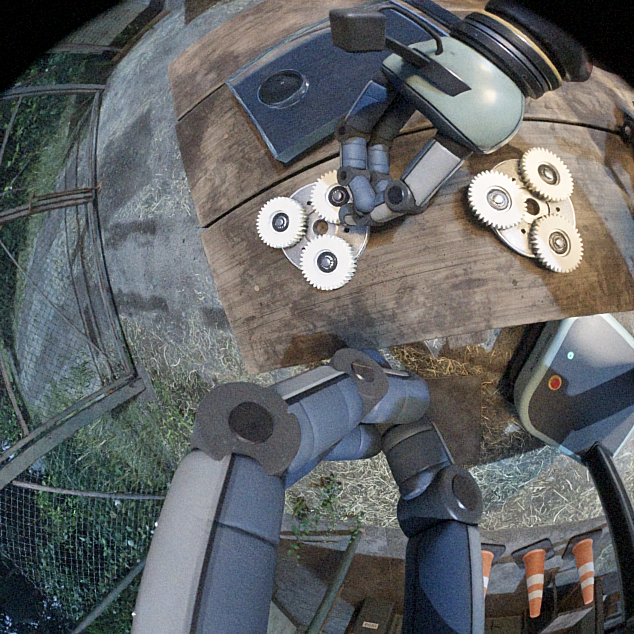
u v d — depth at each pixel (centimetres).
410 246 21.3
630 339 45.5
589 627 67.3
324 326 27.7
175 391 179.0
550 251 14.3
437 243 20.2
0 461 79.7
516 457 104.1
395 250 21.9
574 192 12.1
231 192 24.8
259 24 10.6
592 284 15.0
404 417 7.7
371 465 137.7
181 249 128.0
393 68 7.1
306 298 27.2
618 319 60.8
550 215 13.0
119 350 174.0
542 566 103.6
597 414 59.5
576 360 58.3
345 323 26.7
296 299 27.6
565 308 17.3
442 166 10.6
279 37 12.2
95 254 146.9
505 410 98.9
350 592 210.6
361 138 13.0
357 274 24.2
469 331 22.3
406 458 8.0
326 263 22.3
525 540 117.6
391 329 25.2
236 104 19.1
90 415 150.0
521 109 5.4
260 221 22.6
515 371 81.8
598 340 52.3
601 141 6.6
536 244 15.0
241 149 22.0
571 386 61.7
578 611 70.5
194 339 150.4
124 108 92.2
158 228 128.0
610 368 52.6
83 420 144.5
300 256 24.2
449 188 17.6
